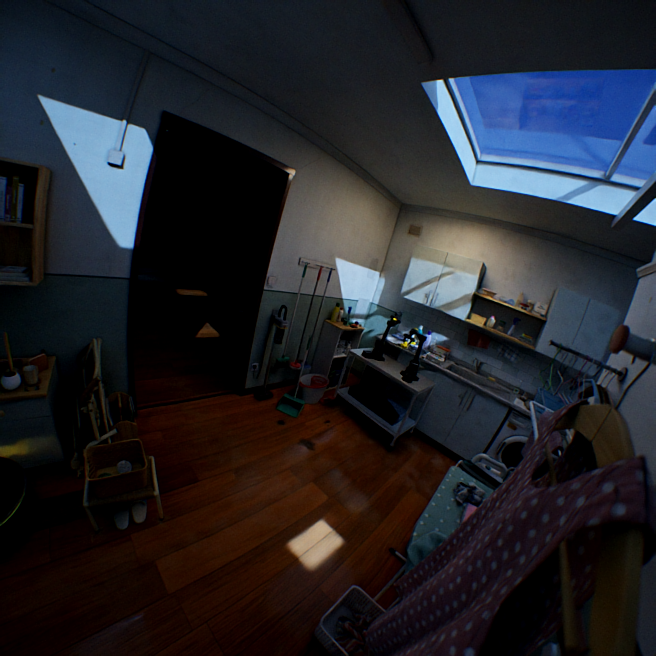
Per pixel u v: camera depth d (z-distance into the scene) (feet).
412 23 1.994
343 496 5.568
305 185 7.032
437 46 2.283
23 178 2.284
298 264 8.155
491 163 5.847
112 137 3.217
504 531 0.687
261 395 8.662
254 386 8.823
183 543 3.314
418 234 10.550
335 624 2.692
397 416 8.098
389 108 4.194
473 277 8.232
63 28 1.795
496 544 0.686
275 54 3.158
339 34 2.517
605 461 0.503
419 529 2.474
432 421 8.490
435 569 1.251
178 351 9.854
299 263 8.109
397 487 6.235
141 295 12.913
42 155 2.498
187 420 6.402
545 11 1.261
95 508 3.099
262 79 3.968
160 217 17.177
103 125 2.999
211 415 6.985
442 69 2.680
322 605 2.980
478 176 6.170
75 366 4.229
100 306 4.332
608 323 5.238
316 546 4.102
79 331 4.119
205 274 22.144
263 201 18.807
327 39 2.660
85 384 3.732
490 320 8.284
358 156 7.143
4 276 2.443
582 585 0.390
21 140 2.167
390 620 0.992
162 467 4.659
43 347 3.585
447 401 8.133
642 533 0.272
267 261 7.196
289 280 8.154
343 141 6.350
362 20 2.182
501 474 3.436
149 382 7.265
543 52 1.693
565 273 6.710
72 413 4.120
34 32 1.583
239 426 6.969
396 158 6.494
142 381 7.161
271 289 7.771
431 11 1.783
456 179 6.413
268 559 3.586
